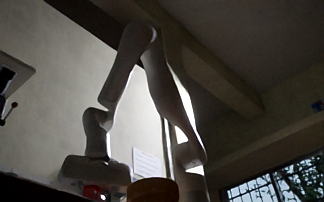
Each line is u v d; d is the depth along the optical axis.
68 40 1.717
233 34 3.246
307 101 3.553
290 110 3.641
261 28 3.225
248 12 3.061
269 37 3.327
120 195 1.417
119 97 1.026
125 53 0.950
